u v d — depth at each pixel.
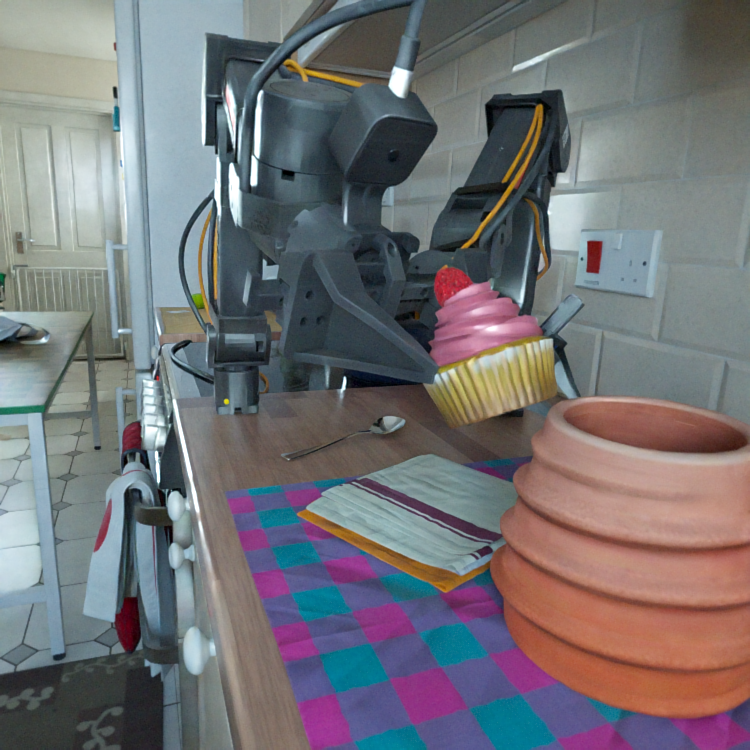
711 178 0.693
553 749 0.292
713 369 0.701
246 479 0.594
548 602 0.336
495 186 0.629
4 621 1.751
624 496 0.307
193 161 1.794
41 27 3.876
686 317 0.732
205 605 0.731
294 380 1.035
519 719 0.309
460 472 0.597
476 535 0.471
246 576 0.428
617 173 0.825
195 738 1.013
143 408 1.030
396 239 0.353
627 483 0.305
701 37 0.694
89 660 1.599
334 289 0.290
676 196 0.737
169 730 1.396
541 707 0.318
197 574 0.842
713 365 0.701
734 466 0.299
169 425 0.910
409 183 1.453
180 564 0.873
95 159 4.803
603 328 0.867
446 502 0.528
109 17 3.636
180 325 1.494
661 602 0.296
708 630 0.302
